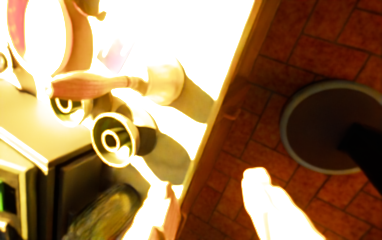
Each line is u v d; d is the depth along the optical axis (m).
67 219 0.334
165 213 0.116
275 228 0.095
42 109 0.375
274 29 0.994
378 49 0.855
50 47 0.348
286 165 1.146
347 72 0.920
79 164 0.303
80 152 0.316
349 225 1.091
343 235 1.117
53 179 0.288
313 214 1.155
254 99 1.123
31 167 0.270
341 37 0.896
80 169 0.309
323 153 0.868
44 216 0.311
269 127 1.130
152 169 0.338
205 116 0.273
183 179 0.317
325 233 1.155
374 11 0.830
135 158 0.347
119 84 0.205
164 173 0.329
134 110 0.314
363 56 0.882
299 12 0.934
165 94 0.269
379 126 0.764
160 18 0.262
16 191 0.279
